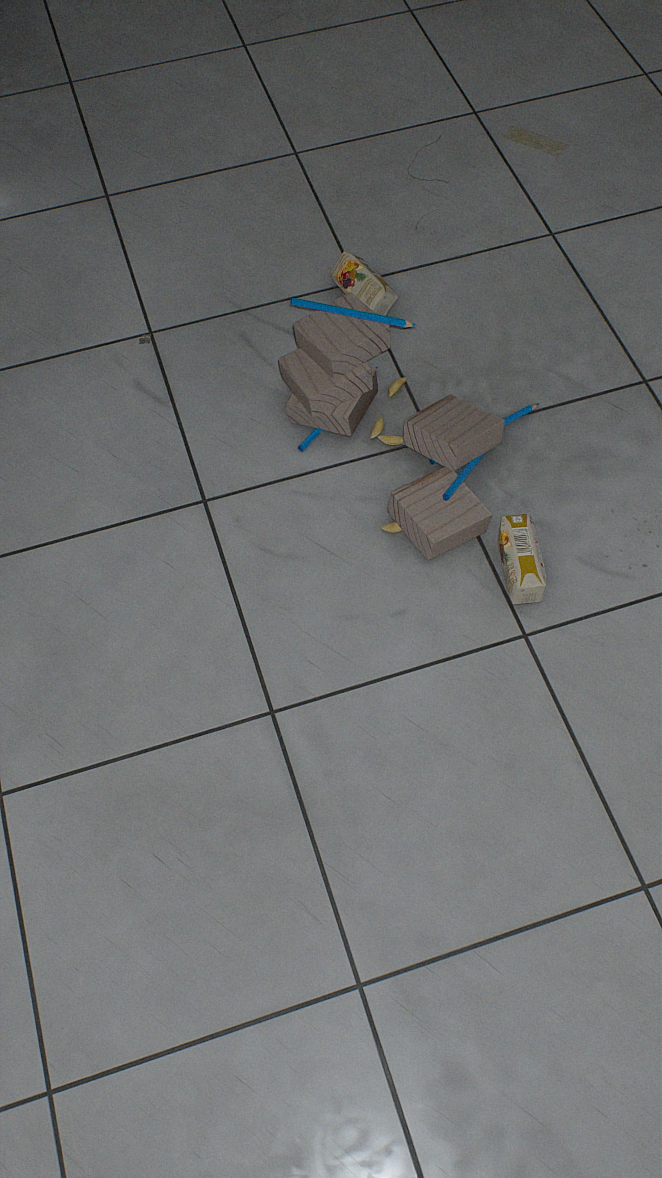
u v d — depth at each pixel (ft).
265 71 5.787
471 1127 3.116
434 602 4.038
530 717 3.785
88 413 4.558
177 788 3.676
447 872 3.505
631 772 3.670
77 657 3.949
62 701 3.857
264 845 3.565
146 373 4.670
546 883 3.479
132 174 5.365
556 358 4.664
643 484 4.302
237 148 5.453
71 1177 3.071
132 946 3.404
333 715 3.806
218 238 5.108
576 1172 3.051
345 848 3.554
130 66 5.837
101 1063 3.227
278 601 4.055
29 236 5.144
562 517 4.227
